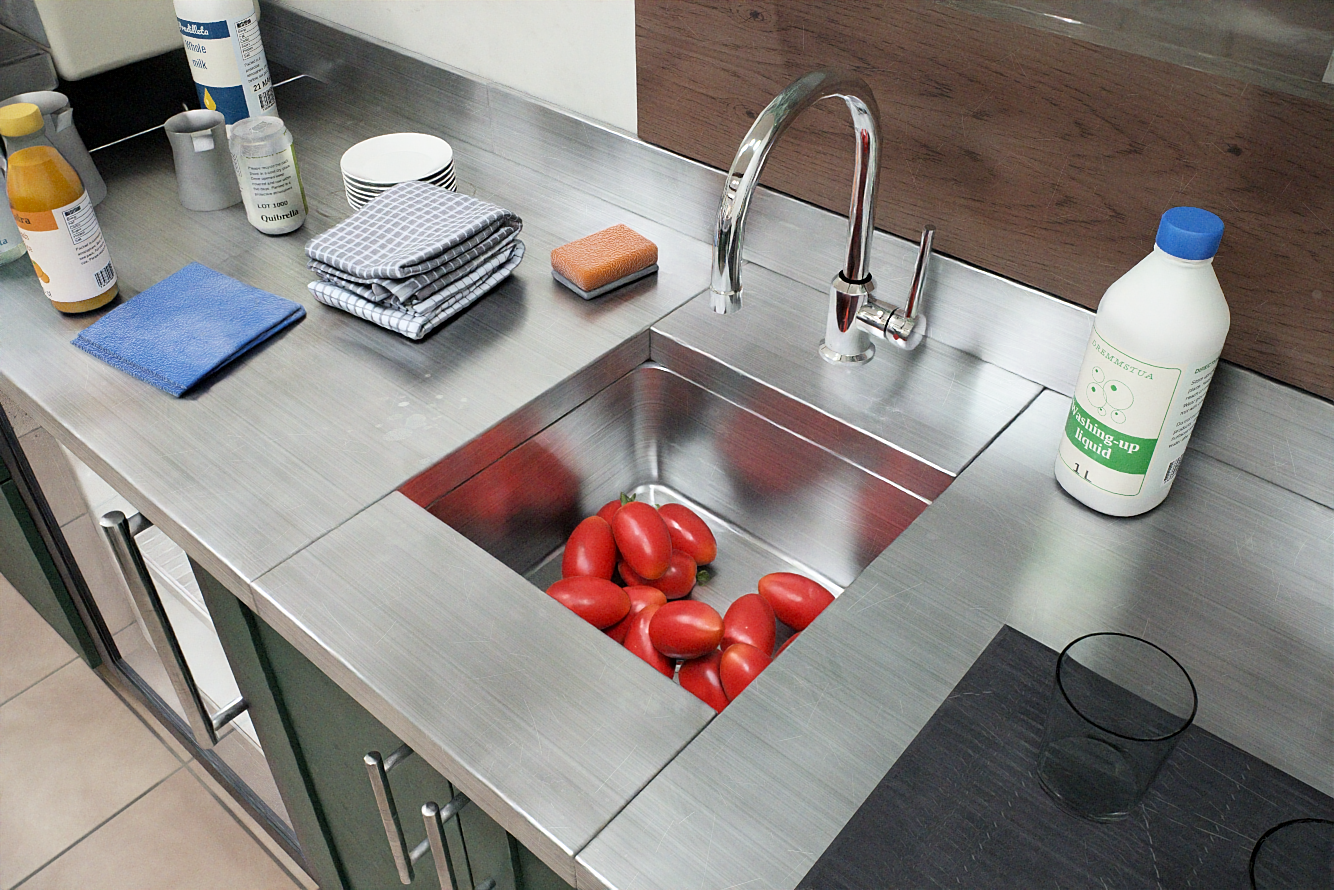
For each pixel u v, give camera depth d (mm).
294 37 1577
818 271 1142
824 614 818
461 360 1064
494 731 741
